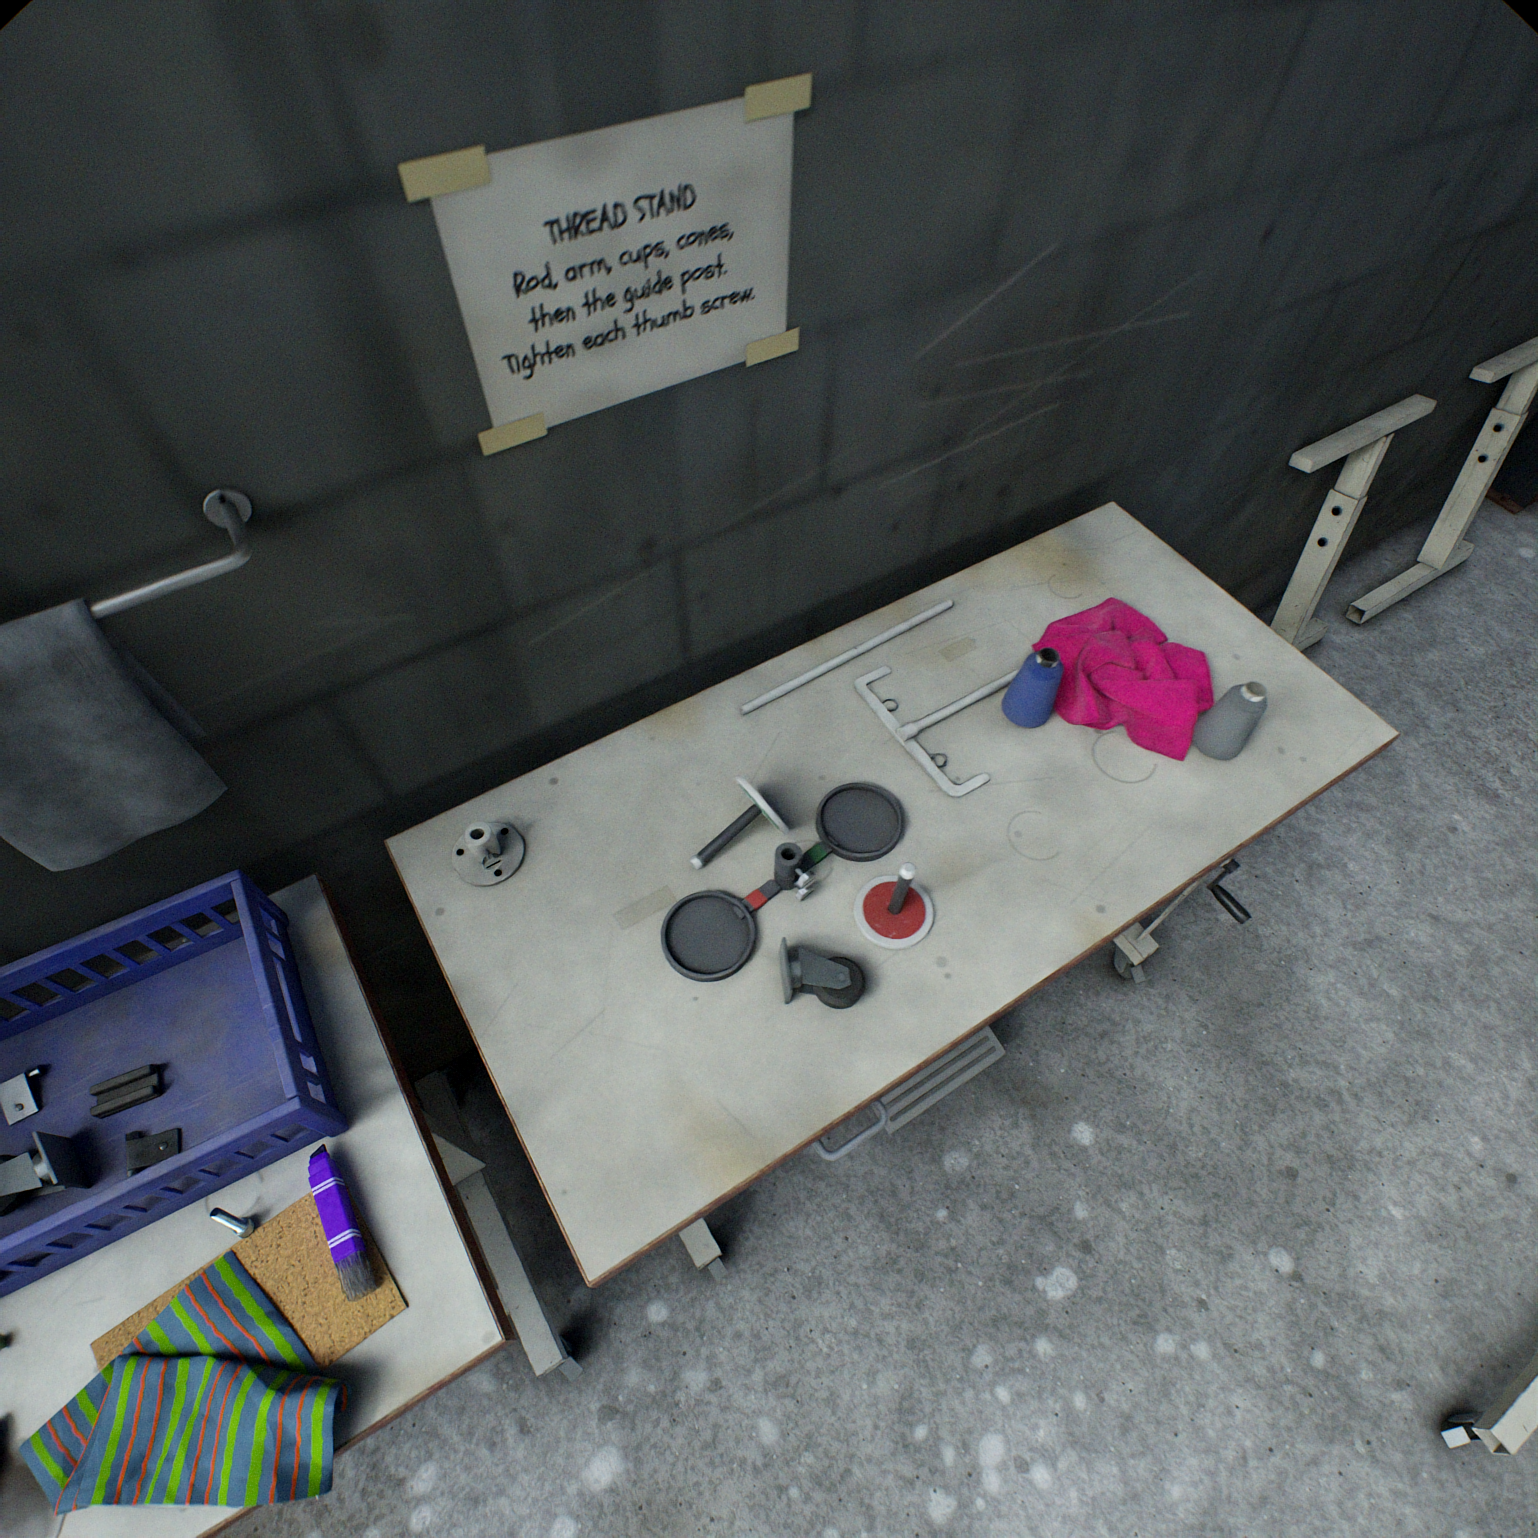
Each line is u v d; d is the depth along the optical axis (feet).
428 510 2.454
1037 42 2.389
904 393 3.158
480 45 1.726
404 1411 2.376
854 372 2.949
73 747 2.110
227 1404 2.223
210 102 1.566
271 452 2.097
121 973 2.856
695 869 3.233
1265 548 6.543
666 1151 2.695
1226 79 2.861
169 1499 2.120
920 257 2.733
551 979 2.990
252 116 1.615
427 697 2.989
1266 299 3.997
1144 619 3.908
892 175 2.460
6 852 2.512
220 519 2.136
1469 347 5.809
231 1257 2.488
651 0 1.826
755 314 2.556
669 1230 2.575
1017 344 3.292
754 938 3.042
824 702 3.672
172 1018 2.863
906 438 3.351
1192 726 3.559
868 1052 2.876
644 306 2.344
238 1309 2.398
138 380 1.833
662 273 2.301
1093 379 3.727
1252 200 3.408
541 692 3.294
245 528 2.090
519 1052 2.851
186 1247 2.514
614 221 2.131
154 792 2.312
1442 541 7.544
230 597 2.317
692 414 2.711
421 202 1.878
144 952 3.146
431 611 2.726
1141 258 3.308
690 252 2.300
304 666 2.614
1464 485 7.195
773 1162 2.685
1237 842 3.341
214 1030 2.845
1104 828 3.364
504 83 1.797
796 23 2.017
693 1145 2.706
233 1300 2.412
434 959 4.329
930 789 3.446
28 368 1.710
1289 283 4.002
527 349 2.255
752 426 2.882
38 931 2.798
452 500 2.473
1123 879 3.244
